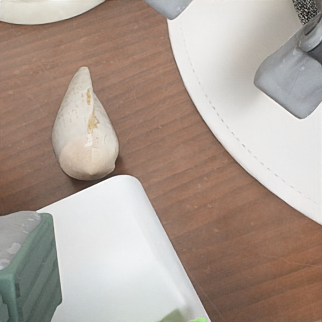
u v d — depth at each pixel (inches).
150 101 14.09
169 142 13.51
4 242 5.19
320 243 11.97
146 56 14.72
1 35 15.66
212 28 14.67
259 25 14.51
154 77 14.40
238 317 11.51
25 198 13.32
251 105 13.50
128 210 8.68
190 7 15.07
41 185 13.42
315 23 8.24
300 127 13.07
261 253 12.04
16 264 4.90
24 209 13.19
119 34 15.16
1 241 5.22
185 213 12.65
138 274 8.21
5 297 4.79
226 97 13.69
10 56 15.29
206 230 12.42
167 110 13.91
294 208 12.34
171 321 7.86
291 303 11.50
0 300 4.47
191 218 12.58
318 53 8.28
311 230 12.12
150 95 14.17
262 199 12.57
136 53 14.81
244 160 12.89
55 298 5.77
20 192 13.41
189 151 13.33
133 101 14.15
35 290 5.18
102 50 14.99
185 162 13.22
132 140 13.66
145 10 15.42
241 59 14.12
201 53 14.36
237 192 12.72
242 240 12.21
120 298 8.09
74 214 8.76
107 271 8.29
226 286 11.82
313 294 11.53
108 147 12.58
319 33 8.11
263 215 12.41
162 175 13.14
